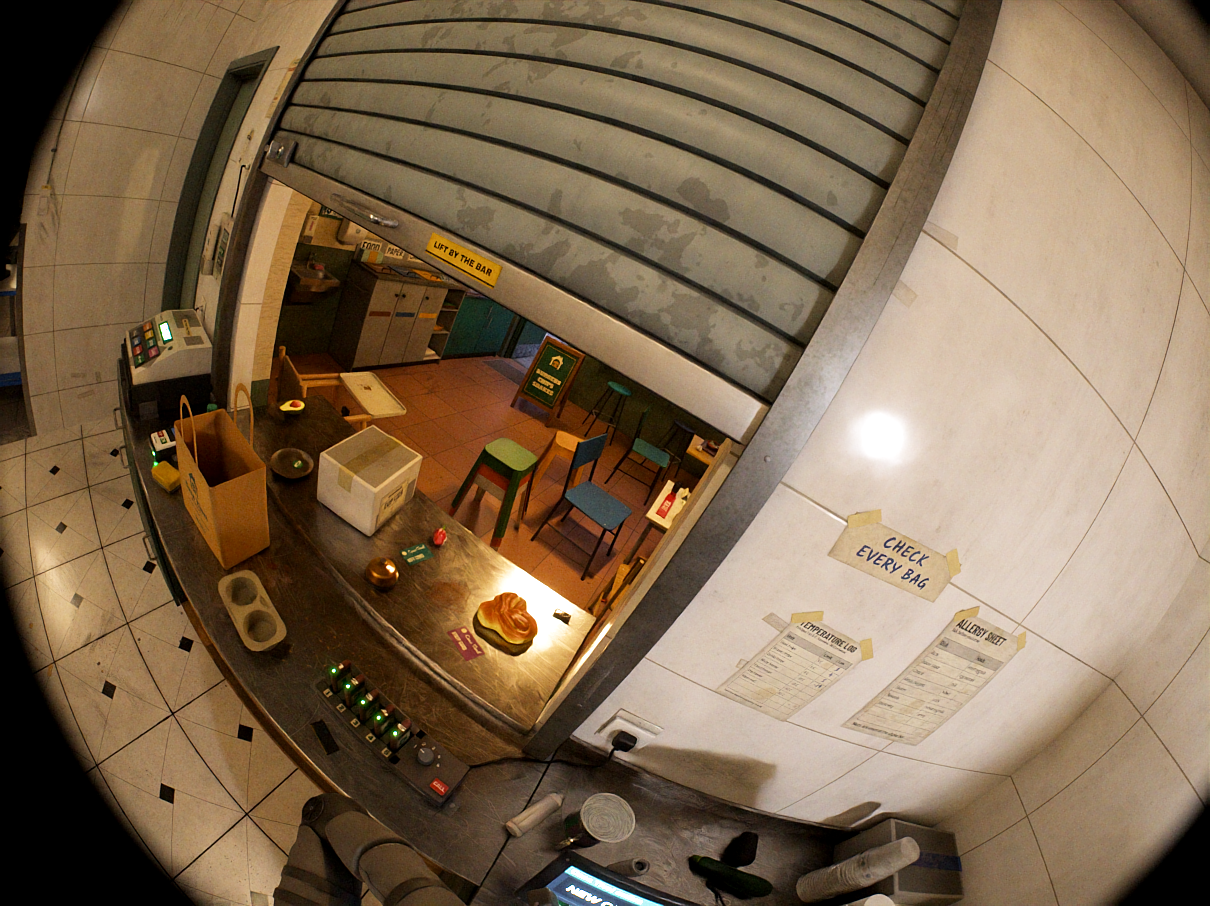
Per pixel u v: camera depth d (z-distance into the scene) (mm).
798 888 407
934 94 278
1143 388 300
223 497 451
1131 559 331
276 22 555
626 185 408
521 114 404
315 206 2117
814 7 302
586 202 408
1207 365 232
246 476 504
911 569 436
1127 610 335
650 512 2201
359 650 582
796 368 372
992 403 382
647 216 397
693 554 427
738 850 482
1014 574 400
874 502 437
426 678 626
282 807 434
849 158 342
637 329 422
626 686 568
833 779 525
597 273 419
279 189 635
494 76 400
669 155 381
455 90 425
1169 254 239
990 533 404
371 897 346
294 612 542
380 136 455
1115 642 346
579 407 5405
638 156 386
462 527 1070
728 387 403
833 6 292
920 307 388
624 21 353
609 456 4474
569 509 2883
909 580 439
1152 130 188
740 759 555
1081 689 374
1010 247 342
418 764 420
